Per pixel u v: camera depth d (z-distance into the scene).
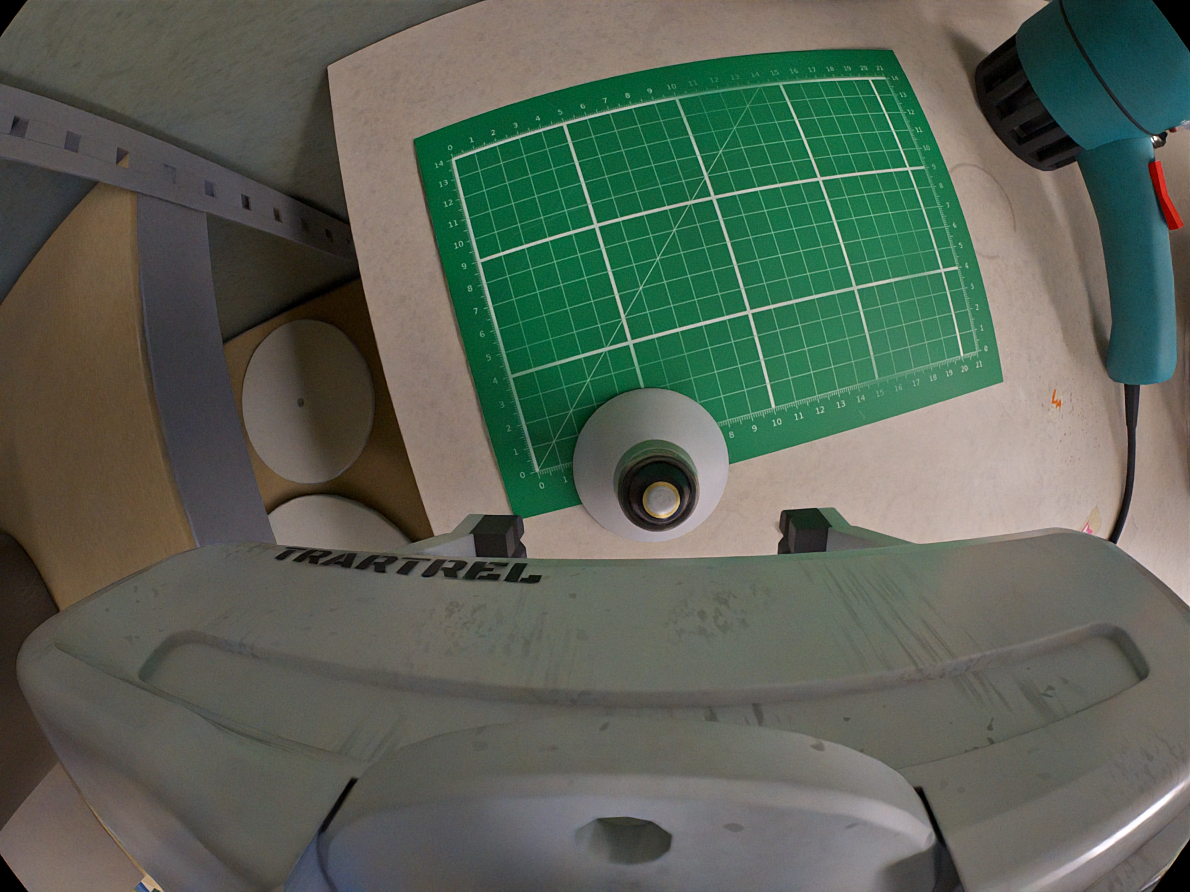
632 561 0.089
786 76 0.189
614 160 0.201
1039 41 0.113
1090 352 0.197
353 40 0.193
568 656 0.063
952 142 0.189
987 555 0.074
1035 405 0.204
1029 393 0.204
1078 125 0.125
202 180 0.219
